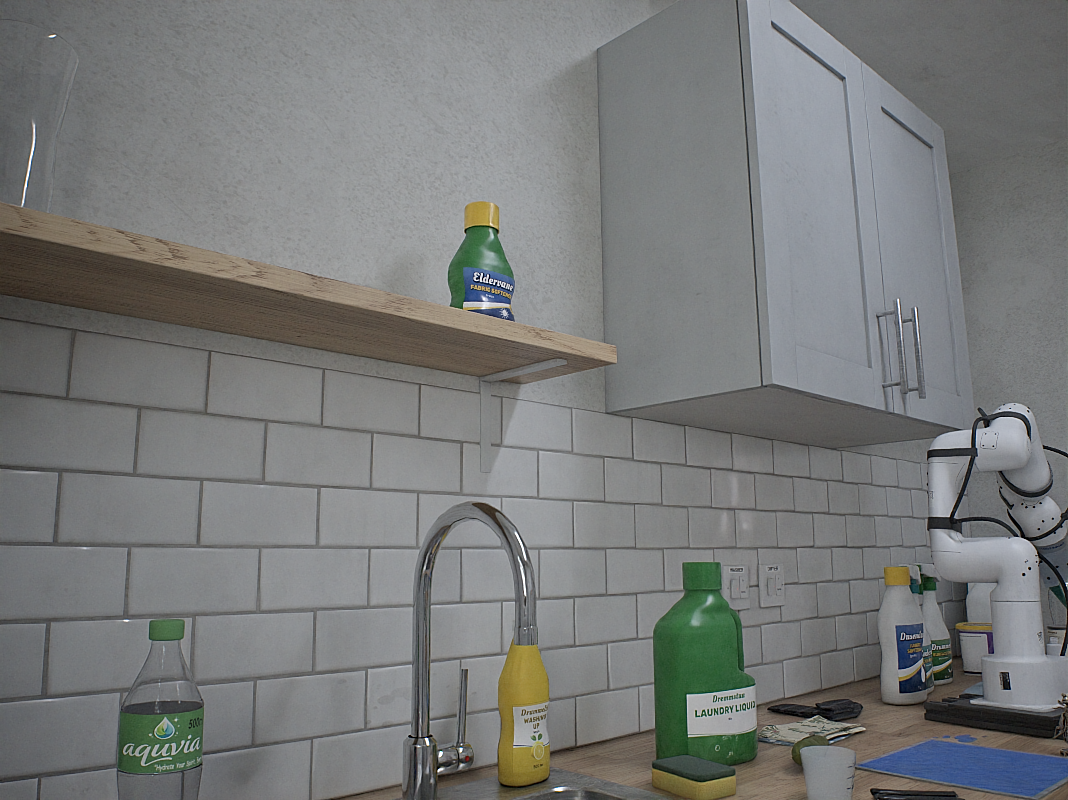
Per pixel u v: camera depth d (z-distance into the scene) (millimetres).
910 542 2191
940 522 1495
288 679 1001
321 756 1015
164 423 944
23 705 810
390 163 1217
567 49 1523
